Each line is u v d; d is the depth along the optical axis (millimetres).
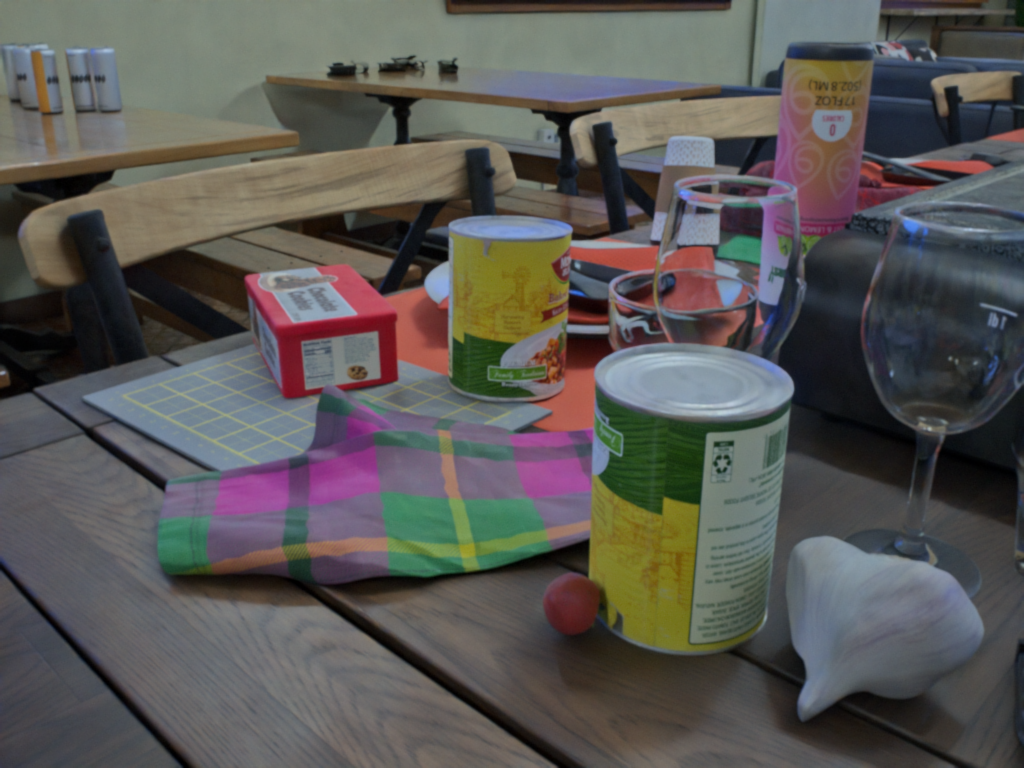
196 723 334
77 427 565
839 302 526
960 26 7462
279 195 913
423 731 331
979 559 429
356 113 3954
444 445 485
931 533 451
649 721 335
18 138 1964
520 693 349
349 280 668
